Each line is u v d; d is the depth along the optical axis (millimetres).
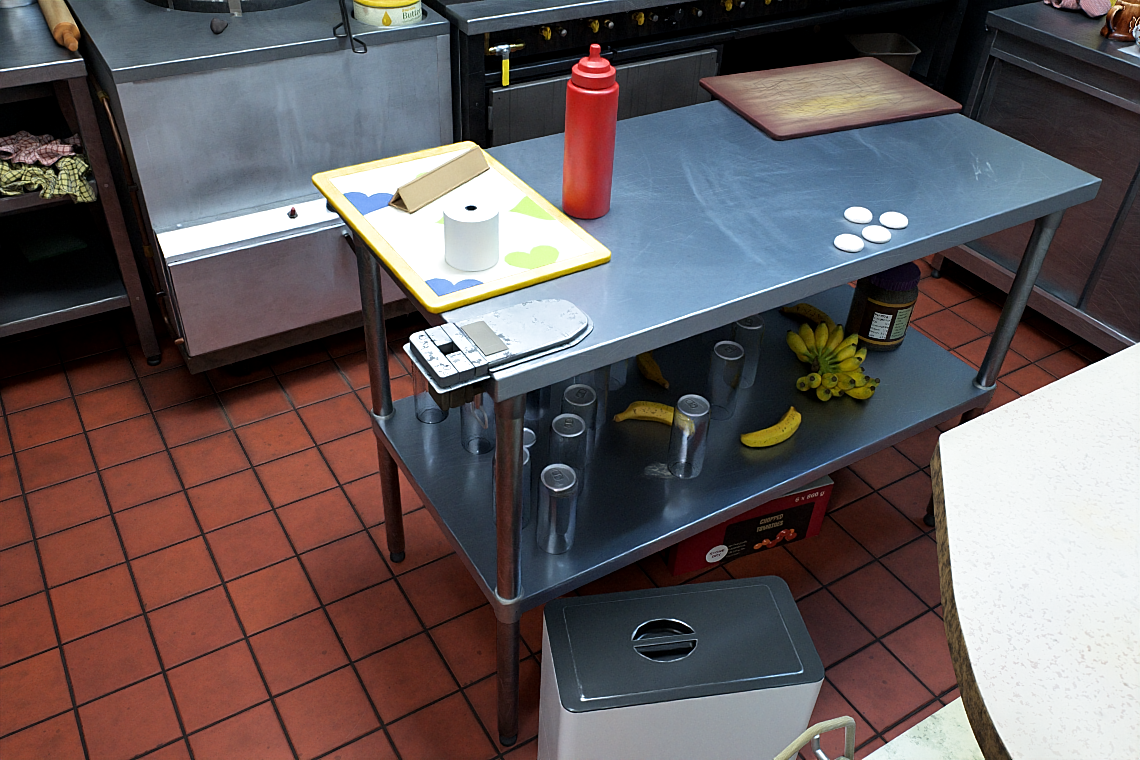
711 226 1530
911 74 3355
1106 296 2648
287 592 2049
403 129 2382
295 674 1892
